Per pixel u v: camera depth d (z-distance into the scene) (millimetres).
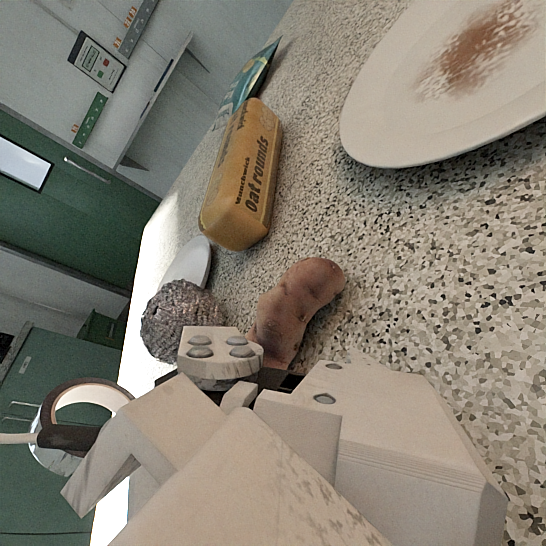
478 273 133
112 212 2473
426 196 172
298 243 251
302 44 487
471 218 146
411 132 194
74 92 1926
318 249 227
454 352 127
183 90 2079
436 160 156
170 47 1929
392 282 165
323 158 279
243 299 279
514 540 91
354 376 71
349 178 236
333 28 409
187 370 66
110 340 2458
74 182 2272
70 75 1874
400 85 225
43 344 1820
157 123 2150
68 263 2614
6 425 1406
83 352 1958
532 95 137
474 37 187
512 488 97
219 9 1888
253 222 273
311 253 231
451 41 202
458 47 194
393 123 211
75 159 2189
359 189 221
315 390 61
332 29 411
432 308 142
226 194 263
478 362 119
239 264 316
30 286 2575
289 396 58
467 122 163
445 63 197
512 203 135
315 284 171
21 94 1861
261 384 72
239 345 79
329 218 233
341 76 325
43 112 1940
